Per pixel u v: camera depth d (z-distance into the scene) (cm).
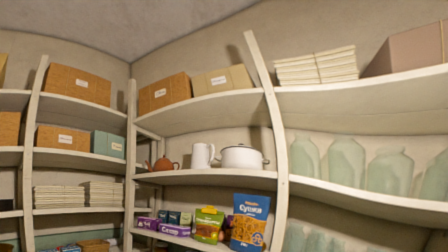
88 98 69.3
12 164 79.5
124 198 107.1
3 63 34.3
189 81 51.5
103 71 91.2
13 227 95.8
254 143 55.4
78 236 125.5
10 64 51.4
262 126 47.1
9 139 57.0
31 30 38.8
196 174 60.6
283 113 28.4
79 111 75.6
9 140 57.2
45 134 66.9
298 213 45.7
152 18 35.1
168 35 50.6
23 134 78.5
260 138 51.4
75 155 75.2
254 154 44.1
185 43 51.1
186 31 41.2
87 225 127.6
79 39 61.0
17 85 63.8
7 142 57.0
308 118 20.3
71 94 63.0
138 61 91.7
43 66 45.9
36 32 42.4
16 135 58.3
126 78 104.7
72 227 120.7
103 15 35.0
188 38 46.3
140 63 91.2
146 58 84.0
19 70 58.1
